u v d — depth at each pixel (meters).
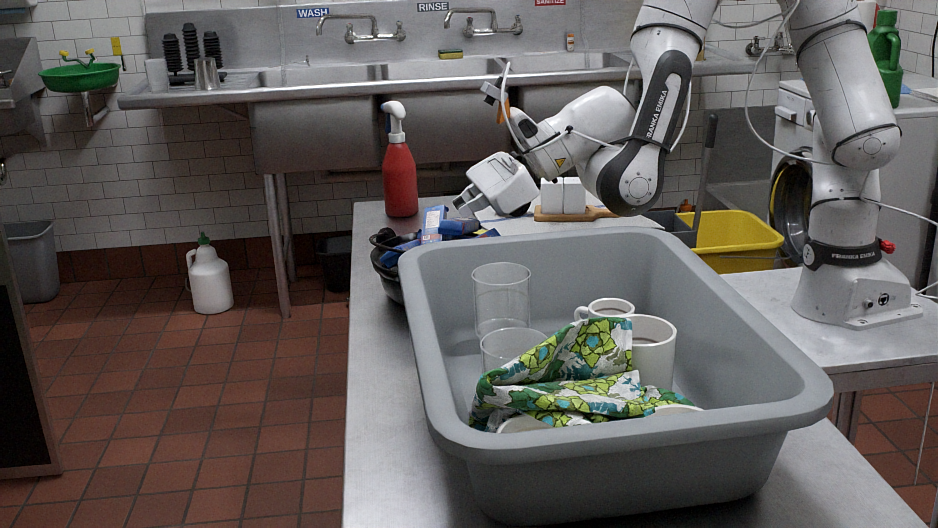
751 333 0.941
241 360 3.107
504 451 0.746
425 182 3.883
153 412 2.791
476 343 1.213
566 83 3.189
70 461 2.545
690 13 1.326
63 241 3.791
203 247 3.441
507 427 0.908
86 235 3.793
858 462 0.923
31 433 2.406
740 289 1.669
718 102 3.903
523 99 3.195
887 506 0.853
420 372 0.876
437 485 0.916
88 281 3.869
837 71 1.370
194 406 2.818
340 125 3.150
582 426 0.773
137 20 3.499
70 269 3.839
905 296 1.528
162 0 3.483
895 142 1.339
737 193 4.028
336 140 3.168
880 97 1.359
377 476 0.934
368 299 1.375
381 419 1.042
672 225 3.178
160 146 3.692
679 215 3.233
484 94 3.169
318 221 3.891
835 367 1.381
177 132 3.679
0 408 2.368
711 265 2.940
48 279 3.628
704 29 1.352
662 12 1.333
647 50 1.337
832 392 0.810
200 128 3.684
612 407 0.893
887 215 2.725
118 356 3.171
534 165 1.374
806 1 1.350
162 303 3.609
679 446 0.808
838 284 1.493
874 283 1.495
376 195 3.878
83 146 3.654
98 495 2.385
